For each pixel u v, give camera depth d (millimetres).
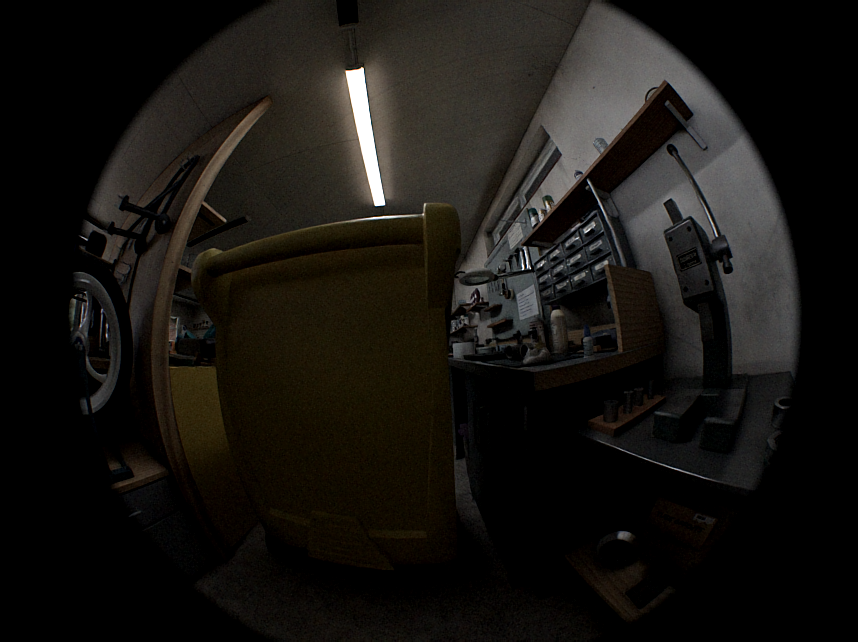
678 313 395
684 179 228
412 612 194
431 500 425
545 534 334
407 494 442
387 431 466
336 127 970
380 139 1178
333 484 429
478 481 805
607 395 413
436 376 473
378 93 764
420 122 1060
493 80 678
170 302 338
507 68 563
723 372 116
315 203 1778
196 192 357
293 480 416
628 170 449
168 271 314
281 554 313
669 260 409
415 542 394
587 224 694
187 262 1821
